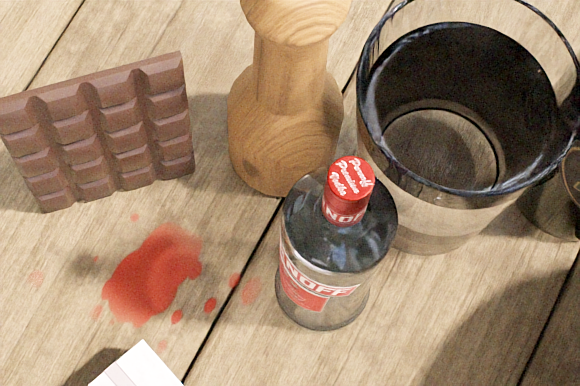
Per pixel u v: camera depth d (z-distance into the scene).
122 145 0.459
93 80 0.401
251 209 0.515
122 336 0.495
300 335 0.499
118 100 0.417
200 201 0.515
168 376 0.463
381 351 0.498
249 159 0.480
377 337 0.500
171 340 0.496
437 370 0.496
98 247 0.507
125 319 0.498
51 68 0.532
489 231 0.516
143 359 0.464
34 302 0.498
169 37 0.539
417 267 0.510
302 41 0.375
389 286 0.507
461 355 0.499
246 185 0.518
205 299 0.502
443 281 0.509
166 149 0.478
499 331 0.503
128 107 0.426
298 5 0.365
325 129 0.465
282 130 0.455
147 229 0.510
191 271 0.505
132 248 0.507
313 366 0.495
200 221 0.512
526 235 0.517
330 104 0.462
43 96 0.399
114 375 0.462
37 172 0.458
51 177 0.468
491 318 0.504
